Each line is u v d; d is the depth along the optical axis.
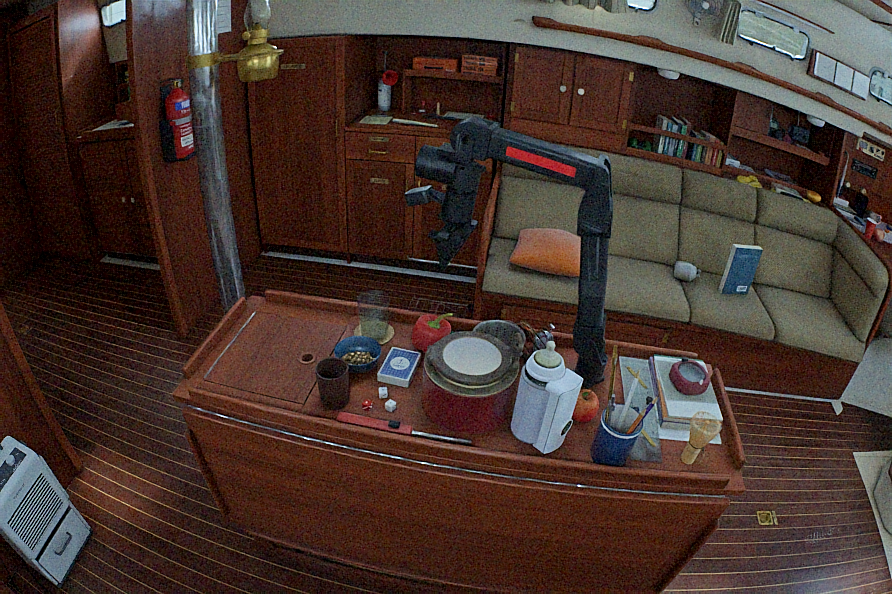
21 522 0.967
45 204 2.624
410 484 0.878
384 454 0.871
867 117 1.695
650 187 2.157
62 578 1.110
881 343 2.096
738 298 1.960
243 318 1.152
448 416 0.885
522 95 2.363
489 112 2.698
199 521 1.449
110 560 1.247
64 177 2.465
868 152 1.982
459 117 2.616
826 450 1.714
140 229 2.623
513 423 0.890
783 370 1.971
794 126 2.360
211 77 0.987
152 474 1.576
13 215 2.525
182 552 1.339
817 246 2.048
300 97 2.339
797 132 2.373
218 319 2.376
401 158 2.430
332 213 2.684
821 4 1.443
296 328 1.131
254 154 2.558
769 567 1.294
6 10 1.823
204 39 0.925
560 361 0.806
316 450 0.879
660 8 1.795
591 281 0.885
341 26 2.192
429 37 2.510
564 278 2.009
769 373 1.998
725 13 1.611
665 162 2.389
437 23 2.110
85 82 2.295
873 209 2.389
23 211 2.621
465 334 0.953
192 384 0.957
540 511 0.856
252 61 0.926
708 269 2.118
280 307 1.196
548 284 1.985
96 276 2.678
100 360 2.052
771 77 1.791
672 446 0.870
